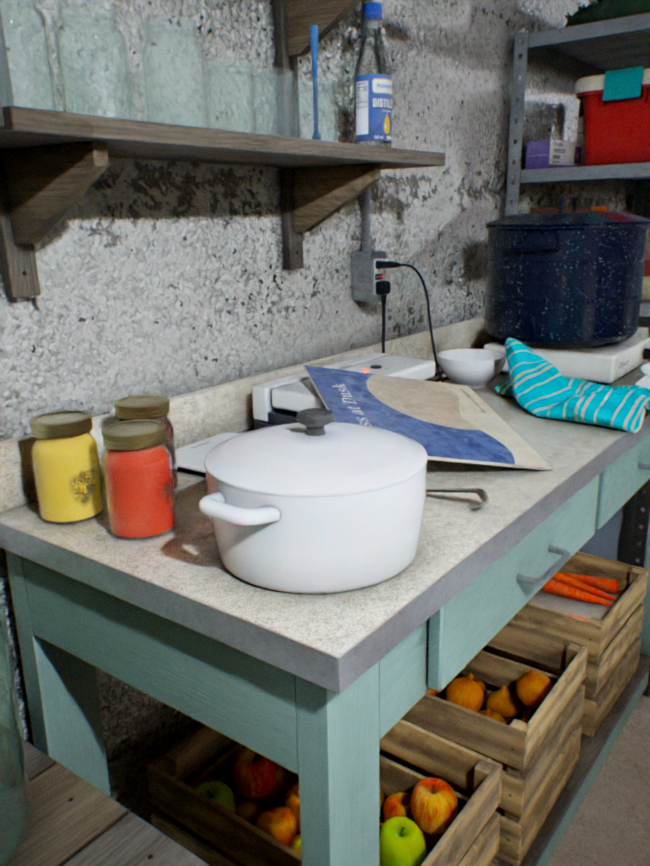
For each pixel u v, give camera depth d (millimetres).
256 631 709
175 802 1180
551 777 1430
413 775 1305
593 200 2721
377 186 1621
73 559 873
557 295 1593
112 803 902
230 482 746
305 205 1362
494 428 1205
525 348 1481
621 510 2214
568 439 1259
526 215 1636
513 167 2049
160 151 971
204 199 1240
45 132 753
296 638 683
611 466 1282
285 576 750
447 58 1773
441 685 857
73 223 1053
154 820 1231
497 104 2006
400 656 809
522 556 1004
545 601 1817
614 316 1612
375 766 803
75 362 1090
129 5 1075
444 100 1792
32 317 1026
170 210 1188
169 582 792
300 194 1363
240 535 757
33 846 846
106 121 805
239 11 1238
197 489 1059
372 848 827
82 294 1083
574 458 1163
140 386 1193
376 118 1320
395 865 1109
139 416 992
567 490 1084
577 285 1579
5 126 733
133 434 863
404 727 1290
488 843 1196
